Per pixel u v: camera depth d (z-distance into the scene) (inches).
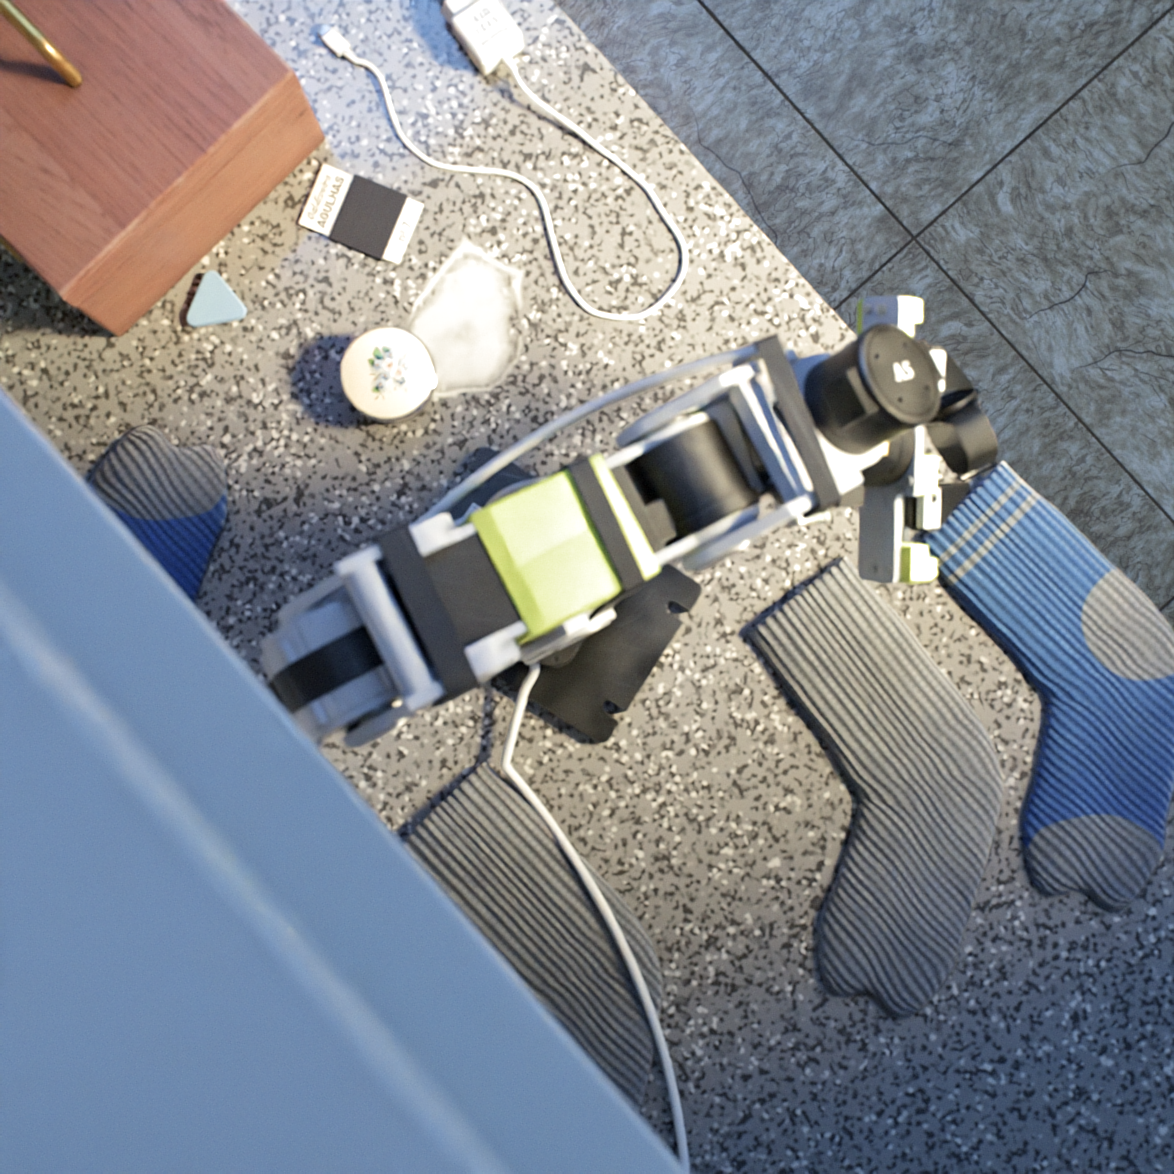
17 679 11.09
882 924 45.62
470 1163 10.96
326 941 25.39
